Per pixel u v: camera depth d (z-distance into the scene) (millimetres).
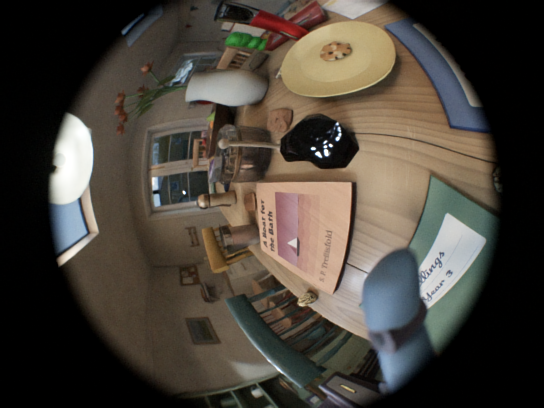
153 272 1314
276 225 229
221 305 1325
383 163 86
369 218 107
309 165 170
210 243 704
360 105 87
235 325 990
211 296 1457
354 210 121
